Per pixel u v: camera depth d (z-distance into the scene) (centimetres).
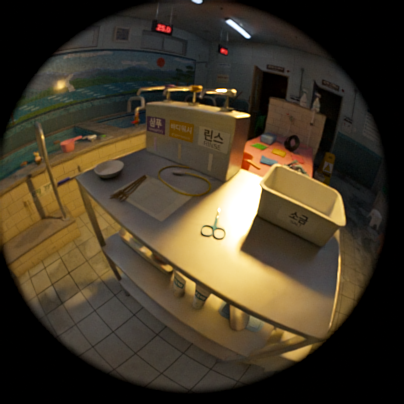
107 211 39.7
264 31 227.7
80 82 207.7
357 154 289.0
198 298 47.5
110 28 179.9
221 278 27.3
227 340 41.3
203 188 49.7
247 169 105.3
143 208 40.8
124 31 204.5
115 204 41.1
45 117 186.5
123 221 36.6
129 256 67.2
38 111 170.0
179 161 60.8
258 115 236.0
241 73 398.3
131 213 39.0
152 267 64.3
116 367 55.5
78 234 135.8
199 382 54.0
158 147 64.3
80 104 230.9
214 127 47.0
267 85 576.0
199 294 46.7
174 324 70.1
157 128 60.3
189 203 43.7
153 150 66.7
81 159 140.0
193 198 45.5
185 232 35.7
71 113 225.1
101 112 274.2
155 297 53.8
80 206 157.2
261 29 221.5
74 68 182.6
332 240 34.2
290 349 21.1
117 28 189.4
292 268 28.5
